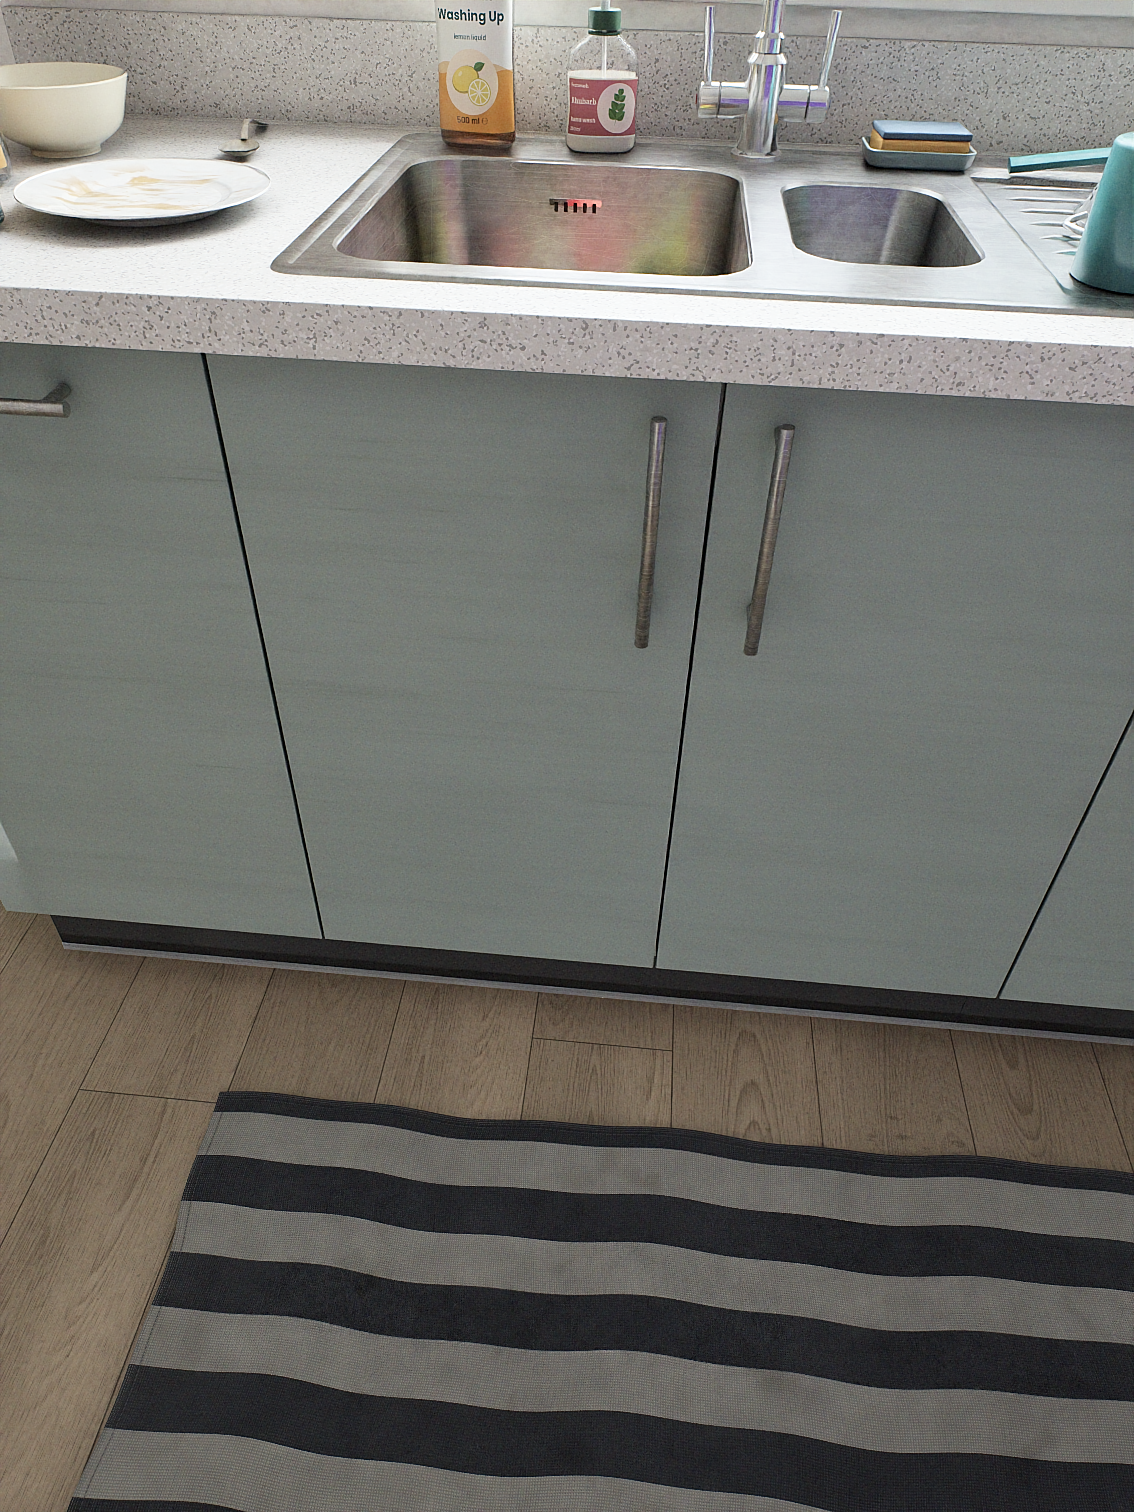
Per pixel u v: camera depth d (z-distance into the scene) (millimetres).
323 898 1214
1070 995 1202
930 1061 1328
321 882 1196
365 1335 1065
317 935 1260
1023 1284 1116
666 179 1075
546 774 1055
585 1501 962
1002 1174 1205
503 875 1159
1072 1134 1256
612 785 1056
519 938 1228
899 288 776
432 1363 1047
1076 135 1131
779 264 815
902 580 874
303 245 824
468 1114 1259
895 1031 1361
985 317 738
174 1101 1264
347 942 1369
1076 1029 1345
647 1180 1193
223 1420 1005
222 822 1146
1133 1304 1104
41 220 874
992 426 783
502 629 945
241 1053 1316
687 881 1138
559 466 837
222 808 1131
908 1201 1179
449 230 1118
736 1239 1146
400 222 1025
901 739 984
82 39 1160
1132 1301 1106
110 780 1119
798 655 933
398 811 1109
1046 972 1180
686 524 859
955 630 901
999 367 716
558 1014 1370
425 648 966
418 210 1083
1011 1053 1340
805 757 1009
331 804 1112
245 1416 1008
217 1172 1187
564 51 1125
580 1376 1040
